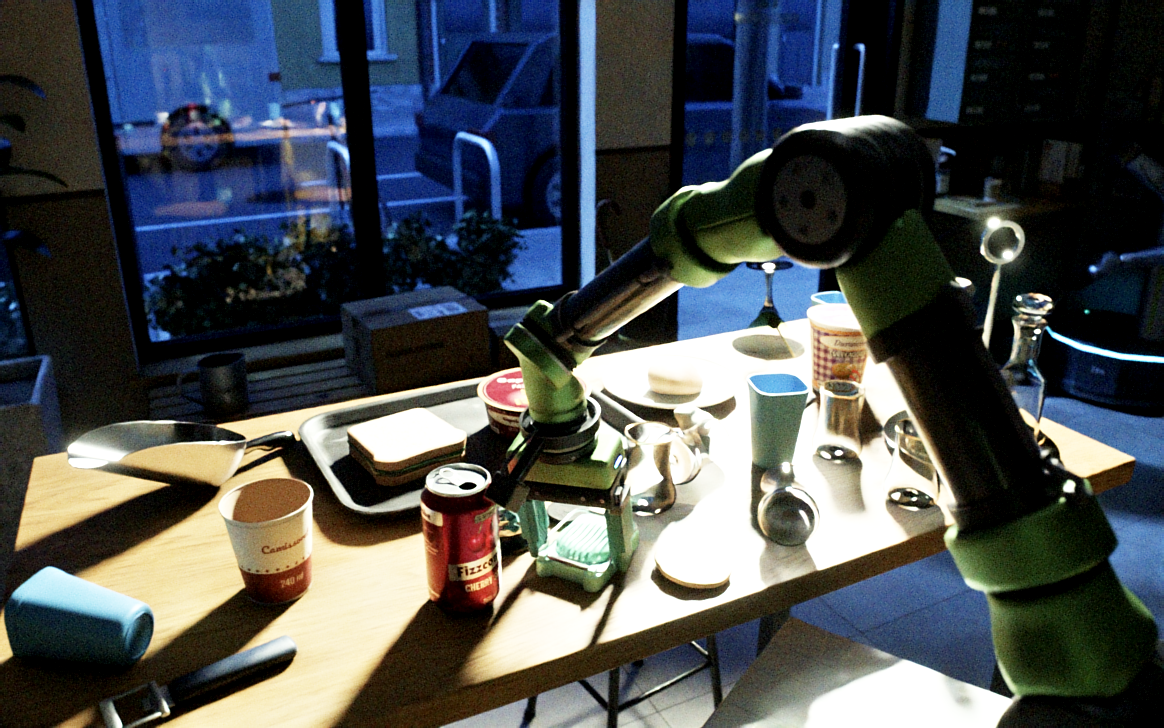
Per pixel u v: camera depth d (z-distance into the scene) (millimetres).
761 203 475
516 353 714
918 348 436
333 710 652
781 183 461
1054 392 3608
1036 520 405
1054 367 3576
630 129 2981
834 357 1179
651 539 872
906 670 790
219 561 835
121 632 672
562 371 697
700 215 527
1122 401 3392
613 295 601
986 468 424
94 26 2322
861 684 774
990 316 992
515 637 733
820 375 1204
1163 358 3290
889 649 2125
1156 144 3153
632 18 2856
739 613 787
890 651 2118
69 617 673
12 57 2144
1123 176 3258
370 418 1127
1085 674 396
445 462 996
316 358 2735
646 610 766
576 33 2932
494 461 1022
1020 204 3374
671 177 3110
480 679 685
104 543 862
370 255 2869
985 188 3399
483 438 1079
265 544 740
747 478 988
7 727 628
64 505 931
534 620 754
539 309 701
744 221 489
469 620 754
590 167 2996
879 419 1133
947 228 3818
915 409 446
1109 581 410
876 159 430
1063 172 3435
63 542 863
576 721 1914
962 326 435
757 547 858
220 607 768
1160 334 3364
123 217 2505
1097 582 407
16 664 693
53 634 672
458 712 679
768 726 729
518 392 1079
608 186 3013
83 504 933
